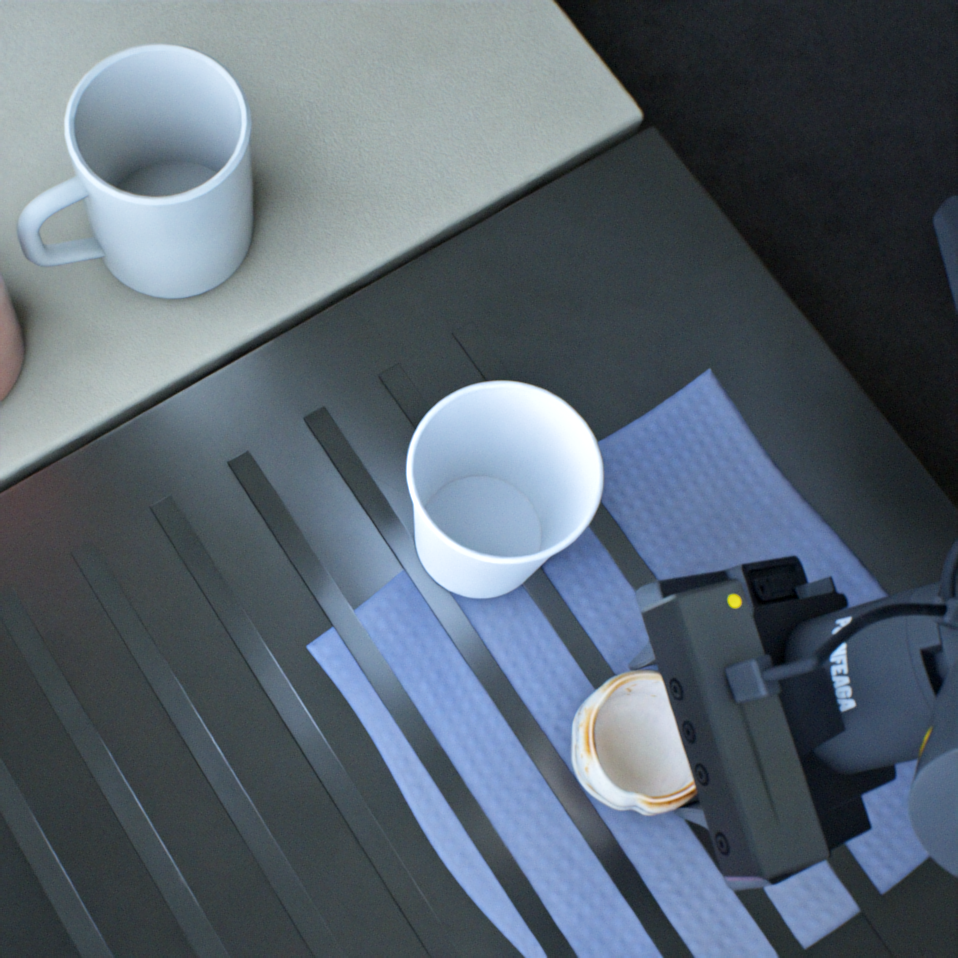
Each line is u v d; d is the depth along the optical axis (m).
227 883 0.625
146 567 0.666
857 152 1.752
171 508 0.672
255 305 0.703
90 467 0.679
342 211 0.718
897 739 0.476
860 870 0.626
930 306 1.694
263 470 0.679
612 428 0.685
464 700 0.648
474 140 0.729
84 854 0.629
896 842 0.629
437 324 0.700
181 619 0.659
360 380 0.692
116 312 0.702
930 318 1.689
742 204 1.731
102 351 0.696
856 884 0.624
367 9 0.751
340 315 0.702
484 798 0.635
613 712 0.635
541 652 0.654
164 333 0.699
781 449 0.682
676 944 0.617
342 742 0.643
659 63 1.787
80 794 0.636
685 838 0.630
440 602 0.659
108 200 0.621
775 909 0.621
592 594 0.662
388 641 0.655
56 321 0.701
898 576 0.665
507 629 0.657
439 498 0.665
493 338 0.698
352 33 0.747
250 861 0.628
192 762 0.640
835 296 1.697
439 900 0.623
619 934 0.619
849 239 1.718
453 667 0.652
